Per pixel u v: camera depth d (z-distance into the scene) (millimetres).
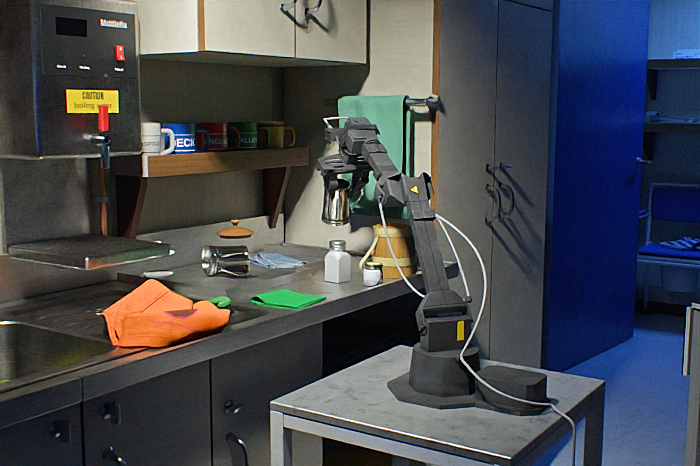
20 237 1852
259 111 2481
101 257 1718
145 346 1477
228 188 2400
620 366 4504
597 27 4333
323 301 1848
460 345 1640
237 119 2407
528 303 2893
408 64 2311
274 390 1710
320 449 1859
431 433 1438
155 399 1447
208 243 2317
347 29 2250
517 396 1533
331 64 2341
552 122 4104
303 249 2408
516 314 2817
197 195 2302
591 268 4543
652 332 5198
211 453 1577
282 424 1583
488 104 2520
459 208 2422
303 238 2574
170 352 1427
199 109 2282
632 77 4716
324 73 2465
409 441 1436
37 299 1856
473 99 2438
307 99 2508
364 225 2447
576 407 1585
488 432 1444
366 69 2385
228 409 1580
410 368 1657
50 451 1280
